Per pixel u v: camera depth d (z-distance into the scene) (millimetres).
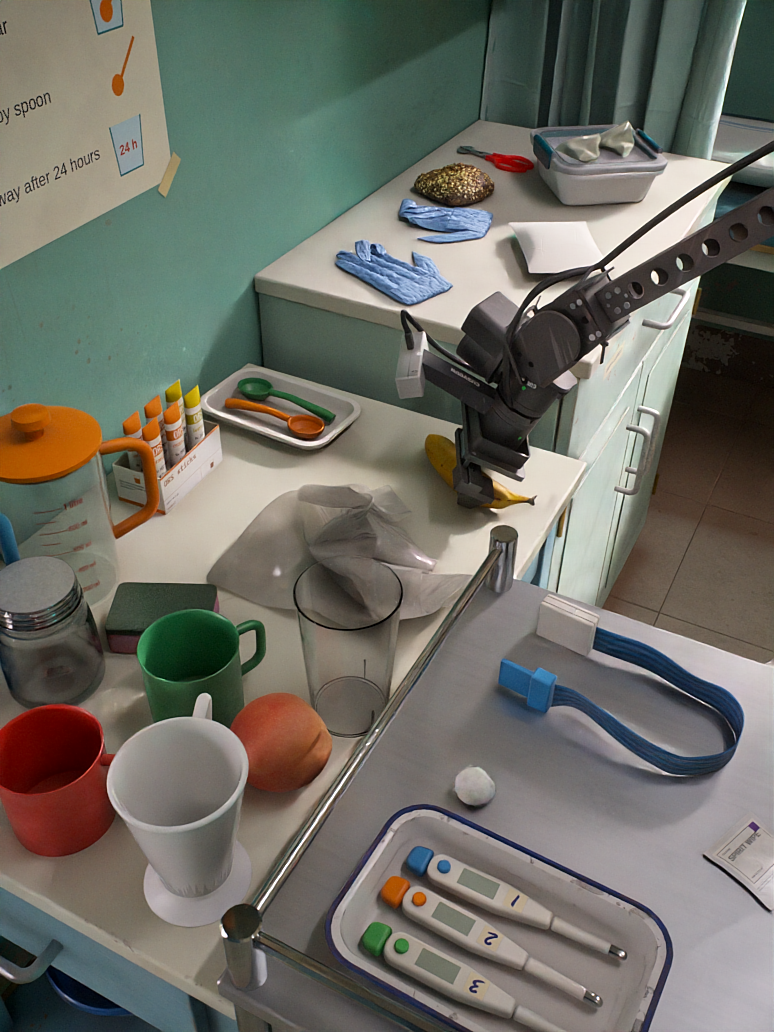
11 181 904
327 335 1309
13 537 844
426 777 684
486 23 1725
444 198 1481
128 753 690
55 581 823
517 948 576
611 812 664
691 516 2289
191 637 878
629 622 803
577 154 1441
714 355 2752
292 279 1295
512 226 1398
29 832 746
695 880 627
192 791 738
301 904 610
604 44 1746
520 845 617
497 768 690
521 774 687
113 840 777
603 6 1697
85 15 923
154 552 1041
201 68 1093
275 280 1293
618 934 592
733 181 2010
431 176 1504
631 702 738
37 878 751
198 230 1175
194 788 737
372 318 1252
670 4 1591
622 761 697
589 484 1411
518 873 616
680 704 738
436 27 1562
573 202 1489
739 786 682
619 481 1666
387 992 569
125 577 1011
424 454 1186
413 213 1446
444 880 609
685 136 1686
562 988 563
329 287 1279
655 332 1537
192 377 1254
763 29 2264
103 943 729
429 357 1035
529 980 574
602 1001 557
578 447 1283
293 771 773
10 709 877
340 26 1316
